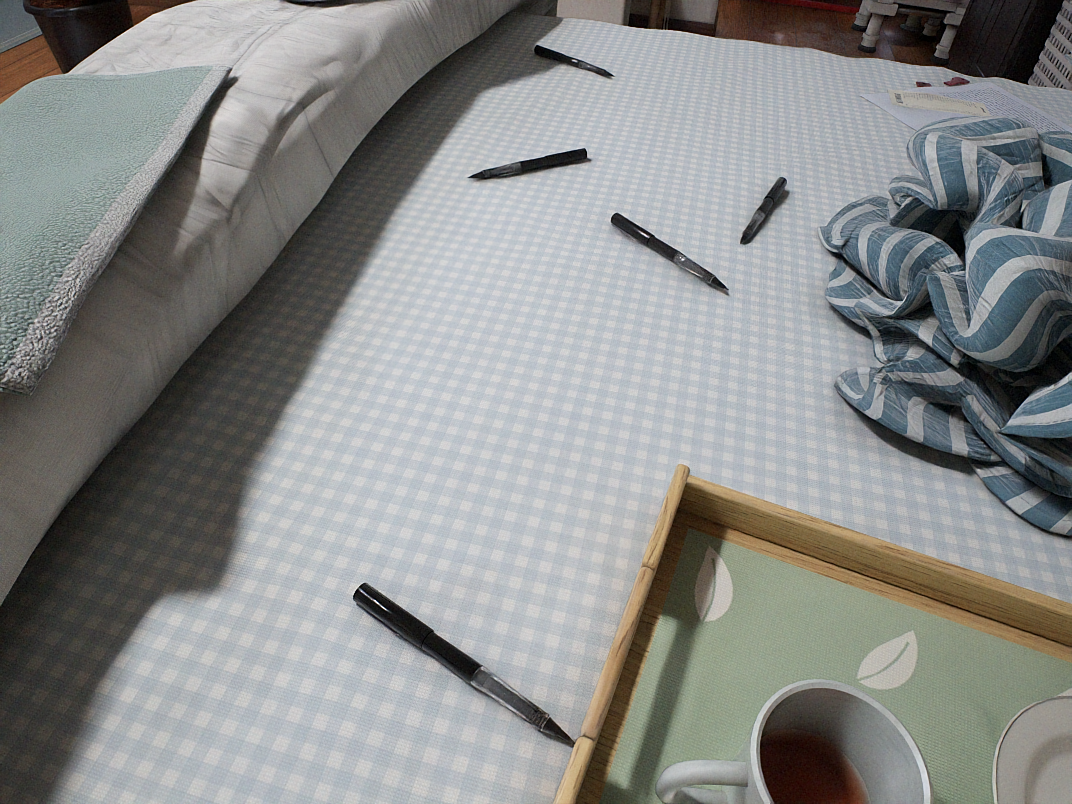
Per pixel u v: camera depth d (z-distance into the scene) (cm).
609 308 63.7
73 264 40.8
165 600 41.8
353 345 59.1
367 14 79.9
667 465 51.1
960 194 57.0
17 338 35.9
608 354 59.5
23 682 37.8
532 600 42.9
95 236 43.1
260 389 54.4
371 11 80.7
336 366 56.9
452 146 85.7
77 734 36.1
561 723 37.8
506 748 36.7
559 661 40.3
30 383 35.2
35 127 57.3
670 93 100.9
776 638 40.6
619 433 53.1
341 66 71.2
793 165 85.7
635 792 34.4
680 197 78.5
